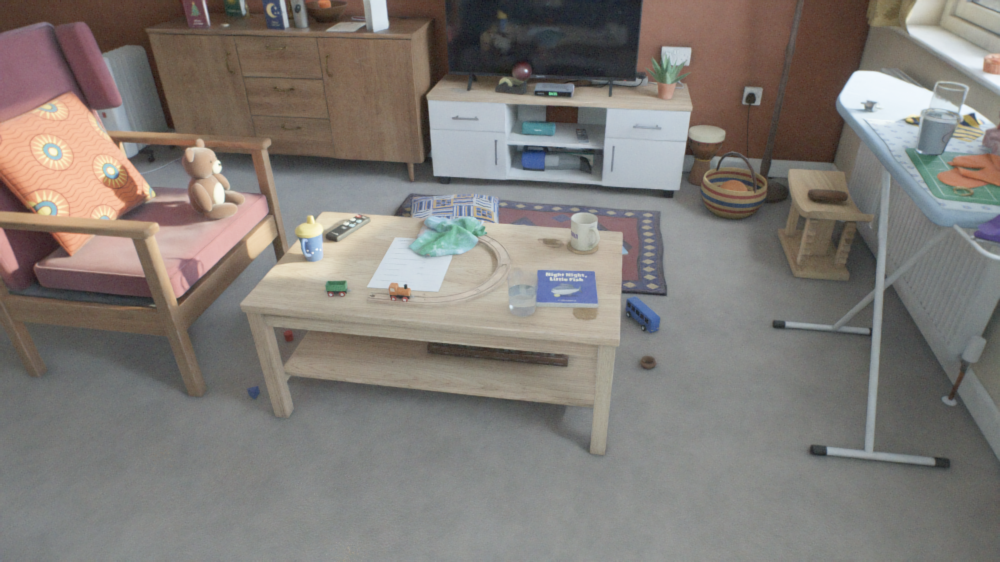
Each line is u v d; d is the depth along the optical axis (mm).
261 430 1974
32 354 2140
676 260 2820
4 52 2002
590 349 1701
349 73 3196
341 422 2002
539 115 3585
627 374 2187
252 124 3429
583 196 3374
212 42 3219
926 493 1758
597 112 3525
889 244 2519
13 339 2093
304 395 2106
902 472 1821
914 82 2522
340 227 2125
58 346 2326
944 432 1949
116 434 1959
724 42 3266
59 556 1605
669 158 3204
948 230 1622
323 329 1811
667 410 2040
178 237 2122
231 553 1615
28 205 1934
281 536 1657
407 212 3205
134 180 2243
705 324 2424
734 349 2297
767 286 2641
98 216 2081
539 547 1629
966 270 1964
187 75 3336
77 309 1982
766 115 3426
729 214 3102
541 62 3237
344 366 2001
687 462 1860
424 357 2037
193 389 2081
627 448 1907
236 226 2232
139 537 1653
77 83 2269
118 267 1960
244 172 3670
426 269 1929
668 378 2168
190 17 3204
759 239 2976
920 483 1787
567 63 3220
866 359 2244
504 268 1913
